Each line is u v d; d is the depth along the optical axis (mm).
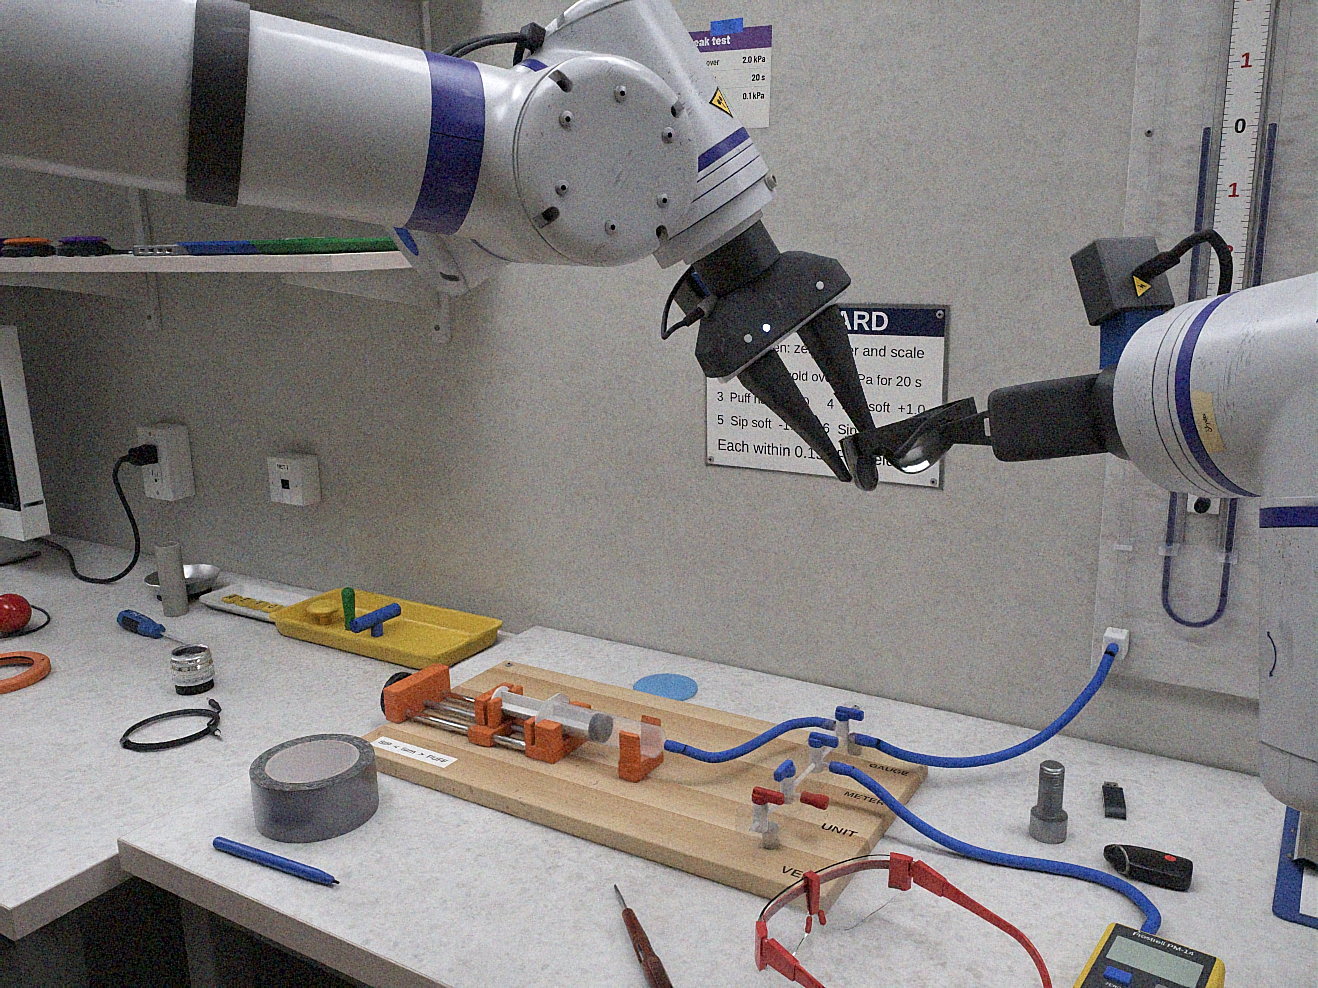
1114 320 582
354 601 1482
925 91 1040
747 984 748
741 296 734
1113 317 581
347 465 1573
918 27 1031
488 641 1413
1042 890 846
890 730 1119
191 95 454
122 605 1620
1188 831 923
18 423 1693
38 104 435
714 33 1139
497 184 523
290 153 482
